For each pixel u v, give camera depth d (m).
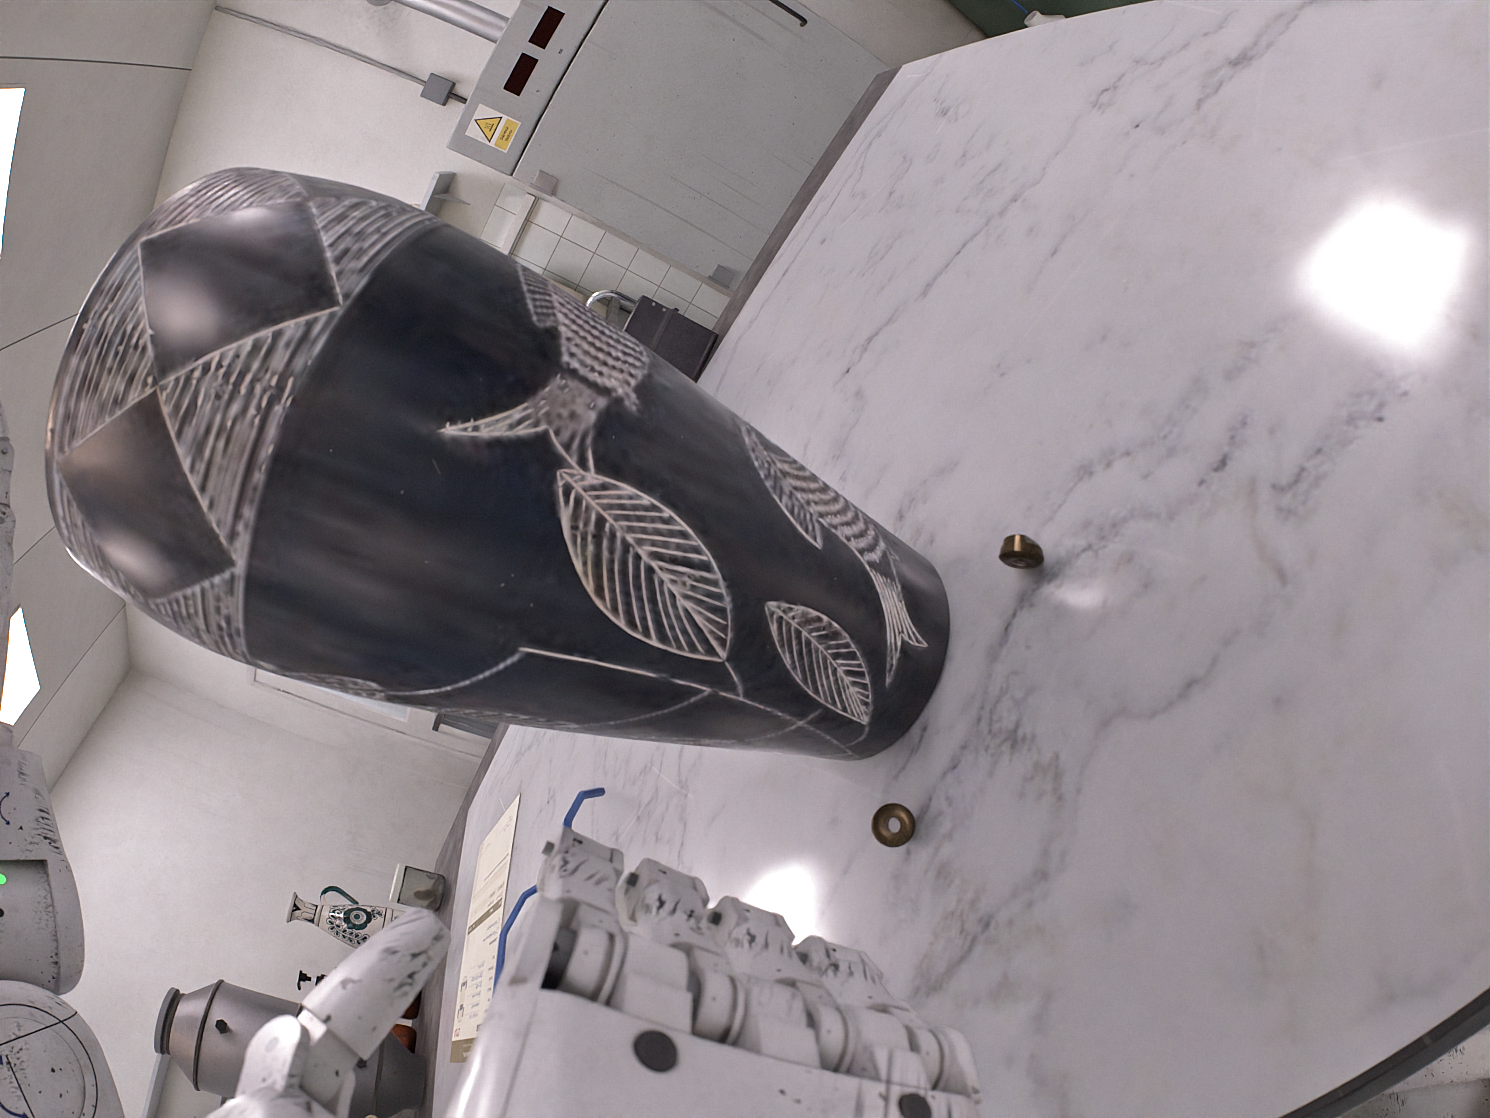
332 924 0.911
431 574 0.120
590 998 0.075
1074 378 0.193
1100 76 0.223
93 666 2.535
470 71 1.815
